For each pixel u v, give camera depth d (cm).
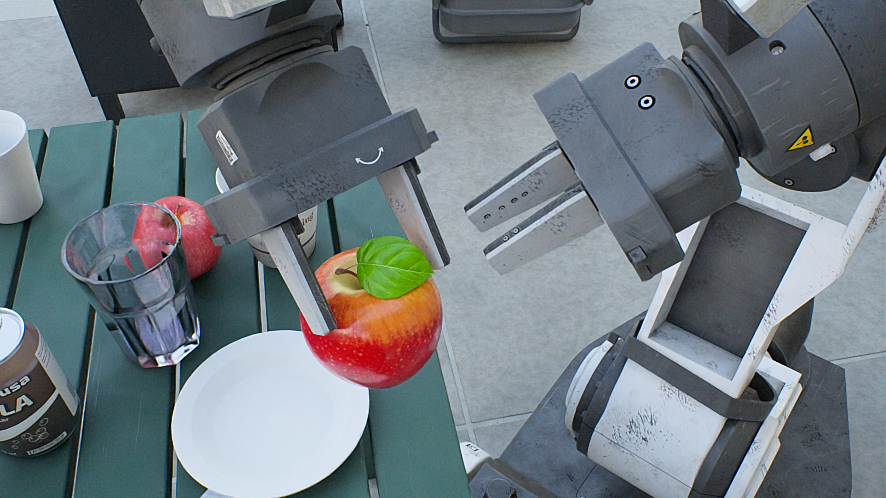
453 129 208.9
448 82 223.2
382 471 61.7
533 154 201.6
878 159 69.8
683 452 76.6
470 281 173.1
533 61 229.5
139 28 190.9
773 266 75.1
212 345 70.1
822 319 164.8
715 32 36.4
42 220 81.1
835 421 129.3
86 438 64.1
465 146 204.1
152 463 62.5
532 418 130.3
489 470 119.5
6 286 75.2
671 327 80.9
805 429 128.4
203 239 71.2
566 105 41.1
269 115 38.6
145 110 216.1
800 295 70.0
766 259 75.3
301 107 39.3
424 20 245.3
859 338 161.4
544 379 155.7
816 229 69.3
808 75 35.7
